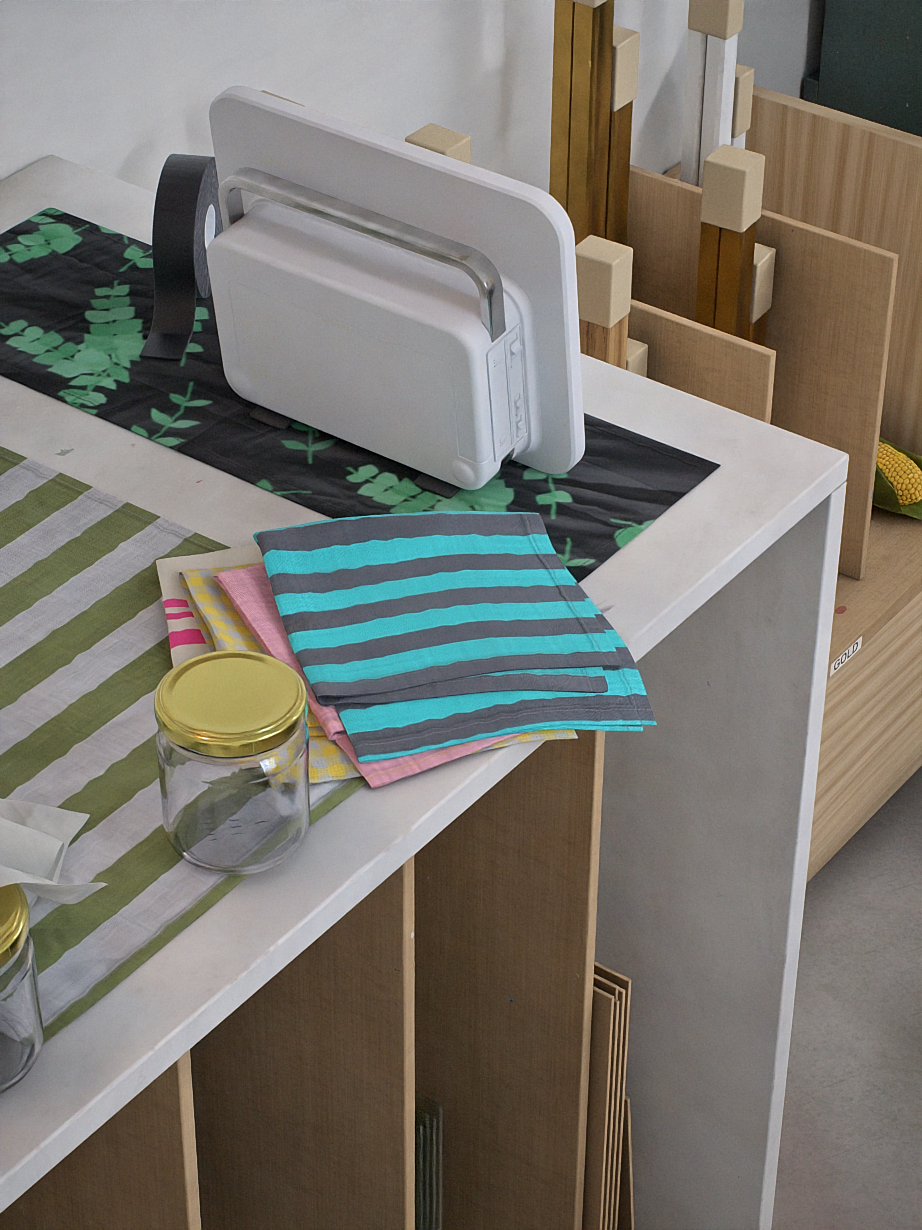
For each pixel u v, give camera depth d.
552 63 2.420
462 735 1.435
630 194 2.542
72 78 1.939
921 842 2.776
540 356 1.576
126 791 1.409
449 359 1.548
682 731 1.817
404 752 1.425
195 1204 1.433
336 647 1.473
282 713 1.319
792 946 1.860
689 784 1.836
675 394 1.704
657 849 1.882
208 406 1.687
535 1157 1.830
